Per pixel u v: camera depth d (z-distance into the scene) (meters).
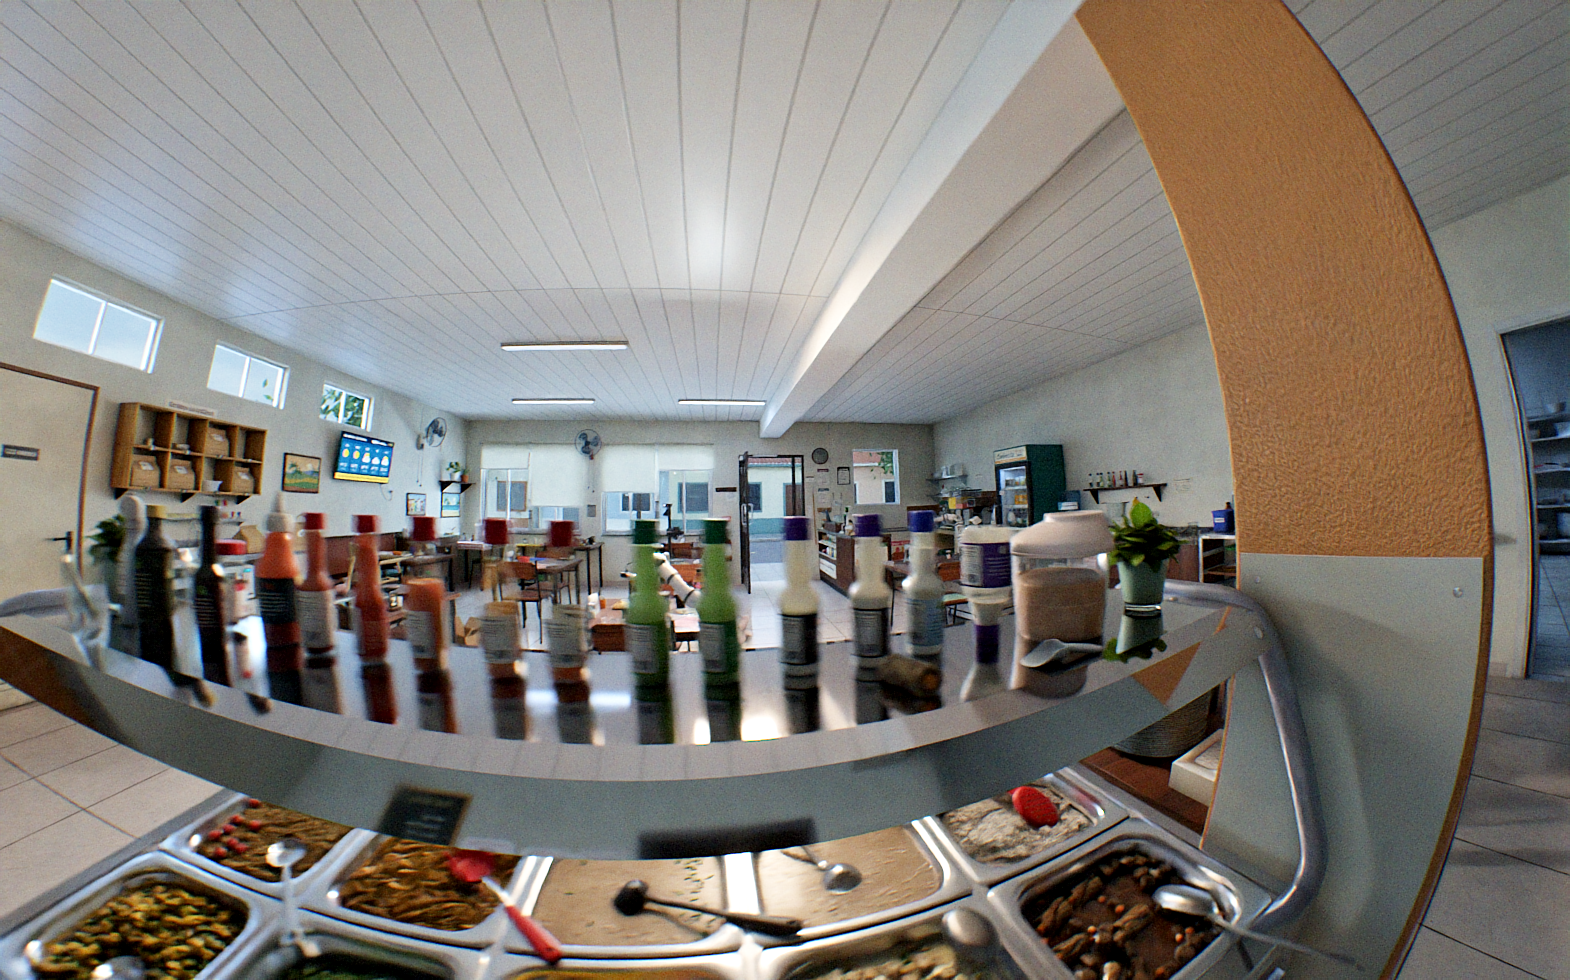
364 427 3.761
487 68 0.913
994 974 0.270
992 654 0.434
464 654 0.385
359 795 0.160
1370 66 0.559
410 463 4.626
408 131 1.038
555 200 1.655
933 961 0.316
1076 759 0.276
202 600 0.213
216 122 0.576
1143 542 0.500
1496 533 0.838
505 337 3.127
